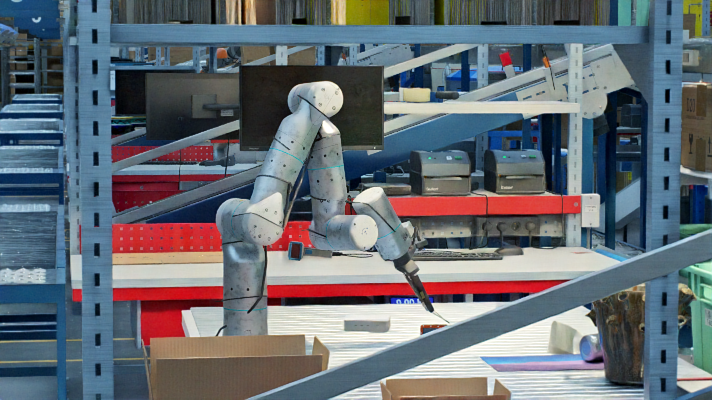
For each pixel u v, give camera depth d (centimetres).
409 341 263.4
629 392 463.2
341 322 580.5
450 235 727.7
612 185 859.2
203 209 756.2
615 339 469.4
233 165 1225.3
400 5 313.7
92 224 303.3
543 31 315.5
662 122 316.9
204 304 636.1
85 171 302.4
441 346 264.0
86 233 303.3
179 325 635.4
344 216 524.0
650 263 267.8
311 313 600.1
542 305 265.8
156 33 305.4
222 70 1814.1
